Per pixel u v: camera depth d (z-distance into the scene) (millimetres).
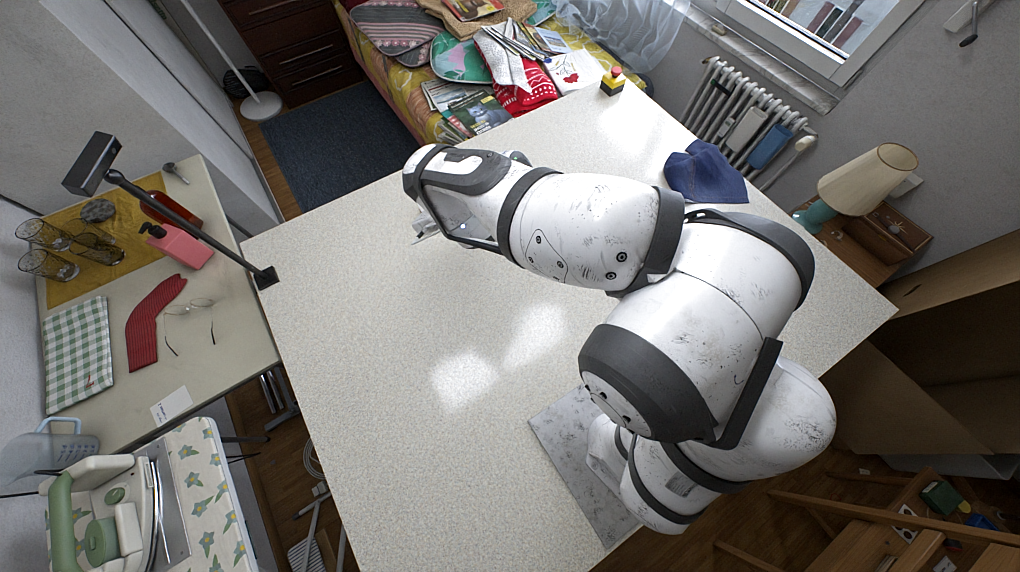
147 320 1023
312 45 2255
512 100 1639
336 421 844
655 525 444
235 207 1618
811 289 986
